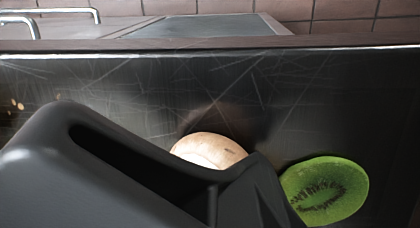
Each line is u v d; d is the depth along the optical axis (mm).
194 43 145
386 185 151
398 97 130
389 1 918
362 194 150
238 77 134
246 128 145
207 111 144
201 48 133
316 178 149
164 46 140
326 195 153
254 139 148
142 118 150
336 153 146
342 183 149
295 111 138
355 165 143
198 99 141
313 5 948
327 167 144
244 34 470
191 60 133
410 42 123
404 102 130
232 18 722
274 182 123
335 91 132
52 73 144
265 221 91
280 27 513
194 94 140
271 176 125
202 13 995
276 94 136
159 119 149
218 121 145
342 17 952
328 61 126
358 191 149
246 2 963
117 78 141
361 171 143
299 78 131
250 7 969
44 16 1066
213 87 138
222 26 580
